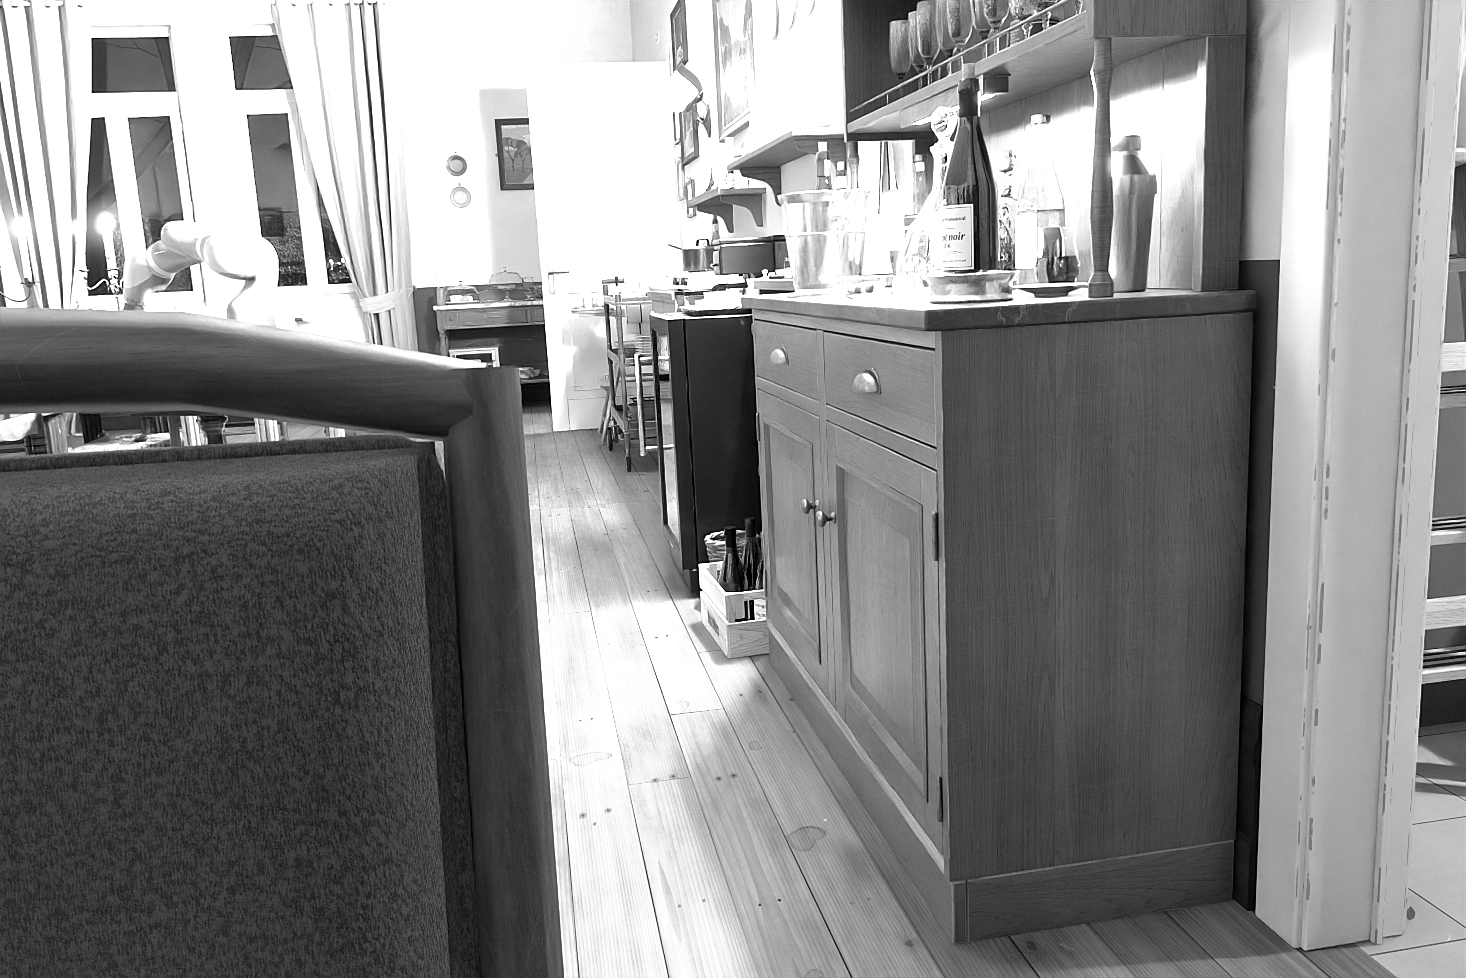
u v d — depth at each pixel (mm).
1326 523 1487
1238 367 1581
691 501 3418
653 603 3443
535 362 9219
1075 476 1564
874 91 2623
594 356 7323
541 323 8694
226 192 8590
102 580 436
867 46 2603
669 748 2389
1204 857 1710
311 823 446
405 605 456
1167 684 1647
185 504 443
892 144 3057
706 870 1896
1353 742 1554
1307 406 1484
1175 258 1725
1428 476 1503
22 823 438
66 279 8302
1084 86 1954
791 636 2573
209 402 472
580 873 1906
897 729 1839
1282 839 1610
